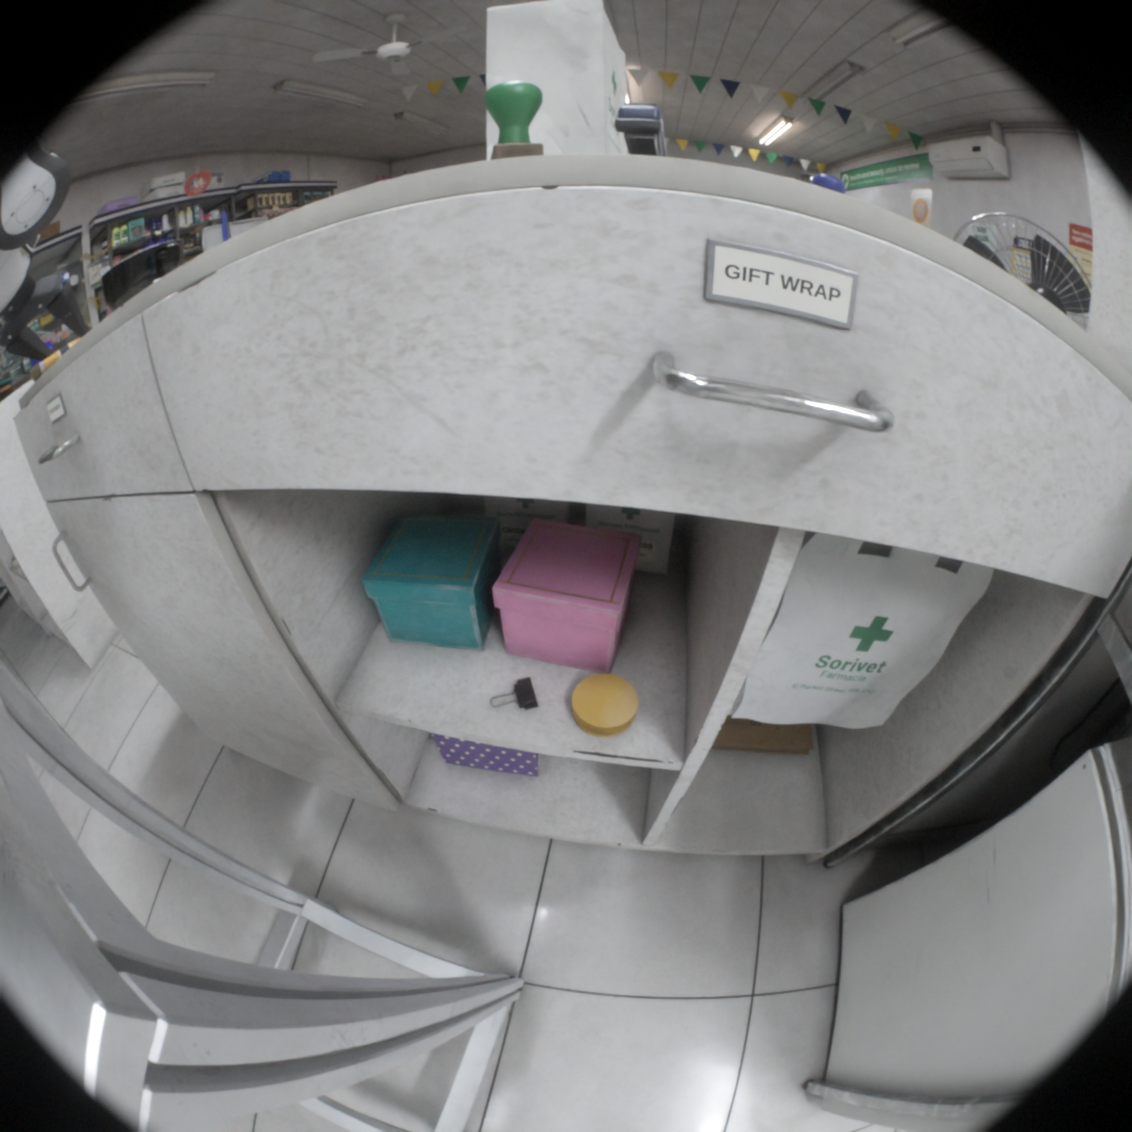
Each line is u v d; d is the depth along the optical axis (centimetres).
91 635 99.3
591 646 52.2
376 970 55.4
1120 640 16.1
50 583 79.2
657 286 15.7
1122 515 12.9
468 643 57.1
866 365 15.5
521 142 15.8
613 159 13.1
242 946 52.6
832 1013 43.6
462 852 75.1
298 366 20.3
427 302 17.5
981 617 36.9
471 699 52.5
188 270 17.1
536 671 55.5
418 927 63.1
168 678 60.8
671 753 46.9
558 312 17.2
